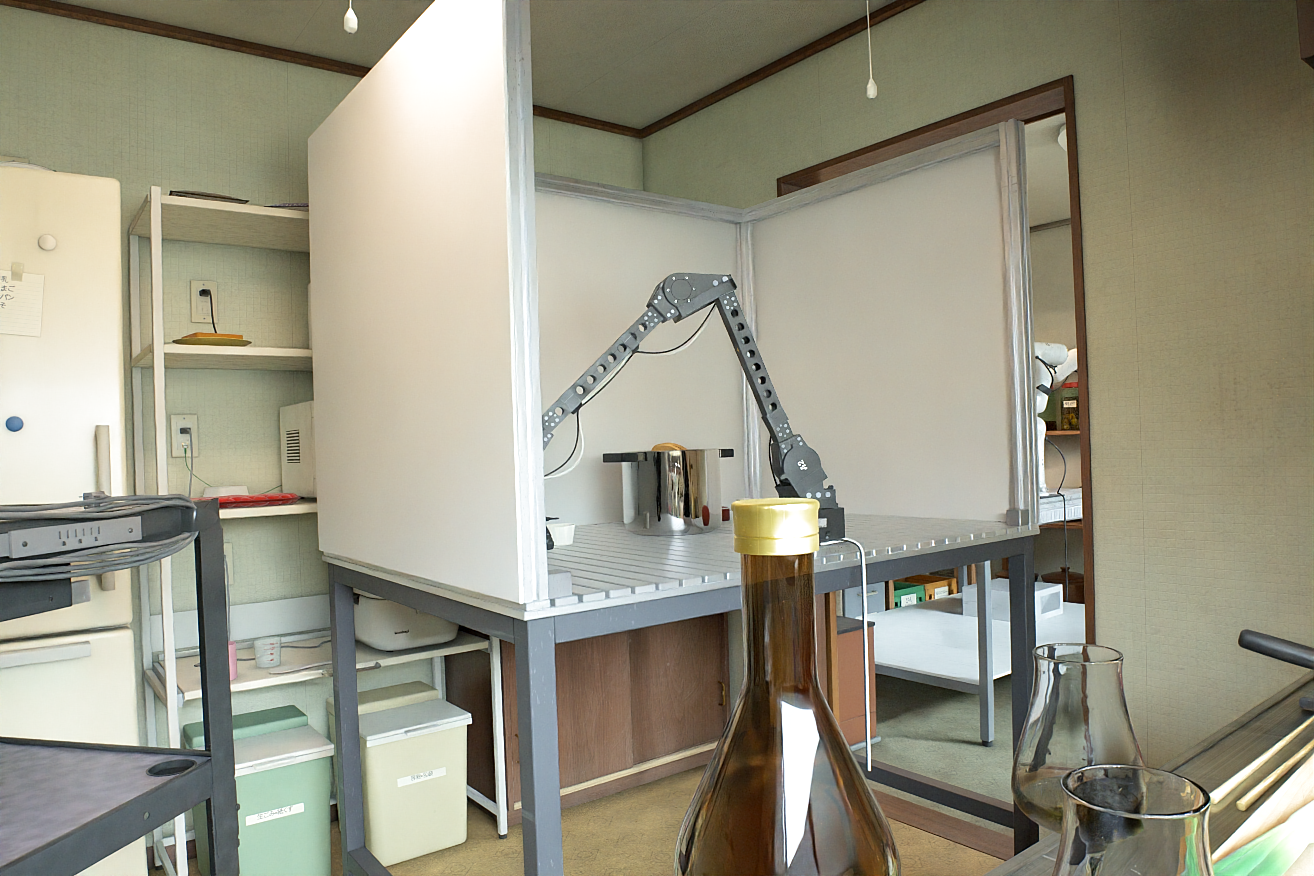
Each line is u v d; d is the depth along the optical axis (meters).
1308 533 1.697
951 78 2.317
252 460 2.527
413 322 1.490
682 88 3.009
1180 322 1.882
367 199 1.663
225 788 1.271
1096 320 2.031
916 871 2.210
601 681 2.749
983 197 2.115
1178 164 1.872
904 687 3.878
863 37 2.546
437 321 1.408
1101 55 1.996
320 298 1.922
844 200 2.466
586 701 2.714
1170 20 1.870
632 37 2.612
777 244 2.683
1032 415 2.016
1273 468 1.745
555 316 2.371
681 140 3.226
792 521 0.306
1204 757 0.816
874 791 2.731
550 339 2.360
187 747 2.294
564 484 2.377
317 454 1.969
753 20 2.527
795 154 2.777
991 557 1.918
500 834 2.490
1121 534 1.998
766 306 2.729
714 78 2.933
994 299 2.101
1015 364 2.021
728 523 2.314
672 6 2.430
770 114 2.859
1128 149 1.957
